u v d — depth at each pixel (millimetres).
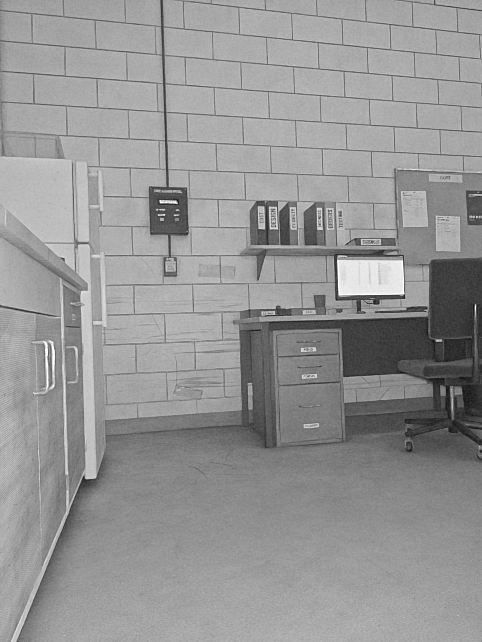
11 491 898
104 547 1481
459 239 3709
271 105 3420
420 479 2021
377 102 3600
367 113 3580
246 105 3380
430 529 1529
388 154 3611
